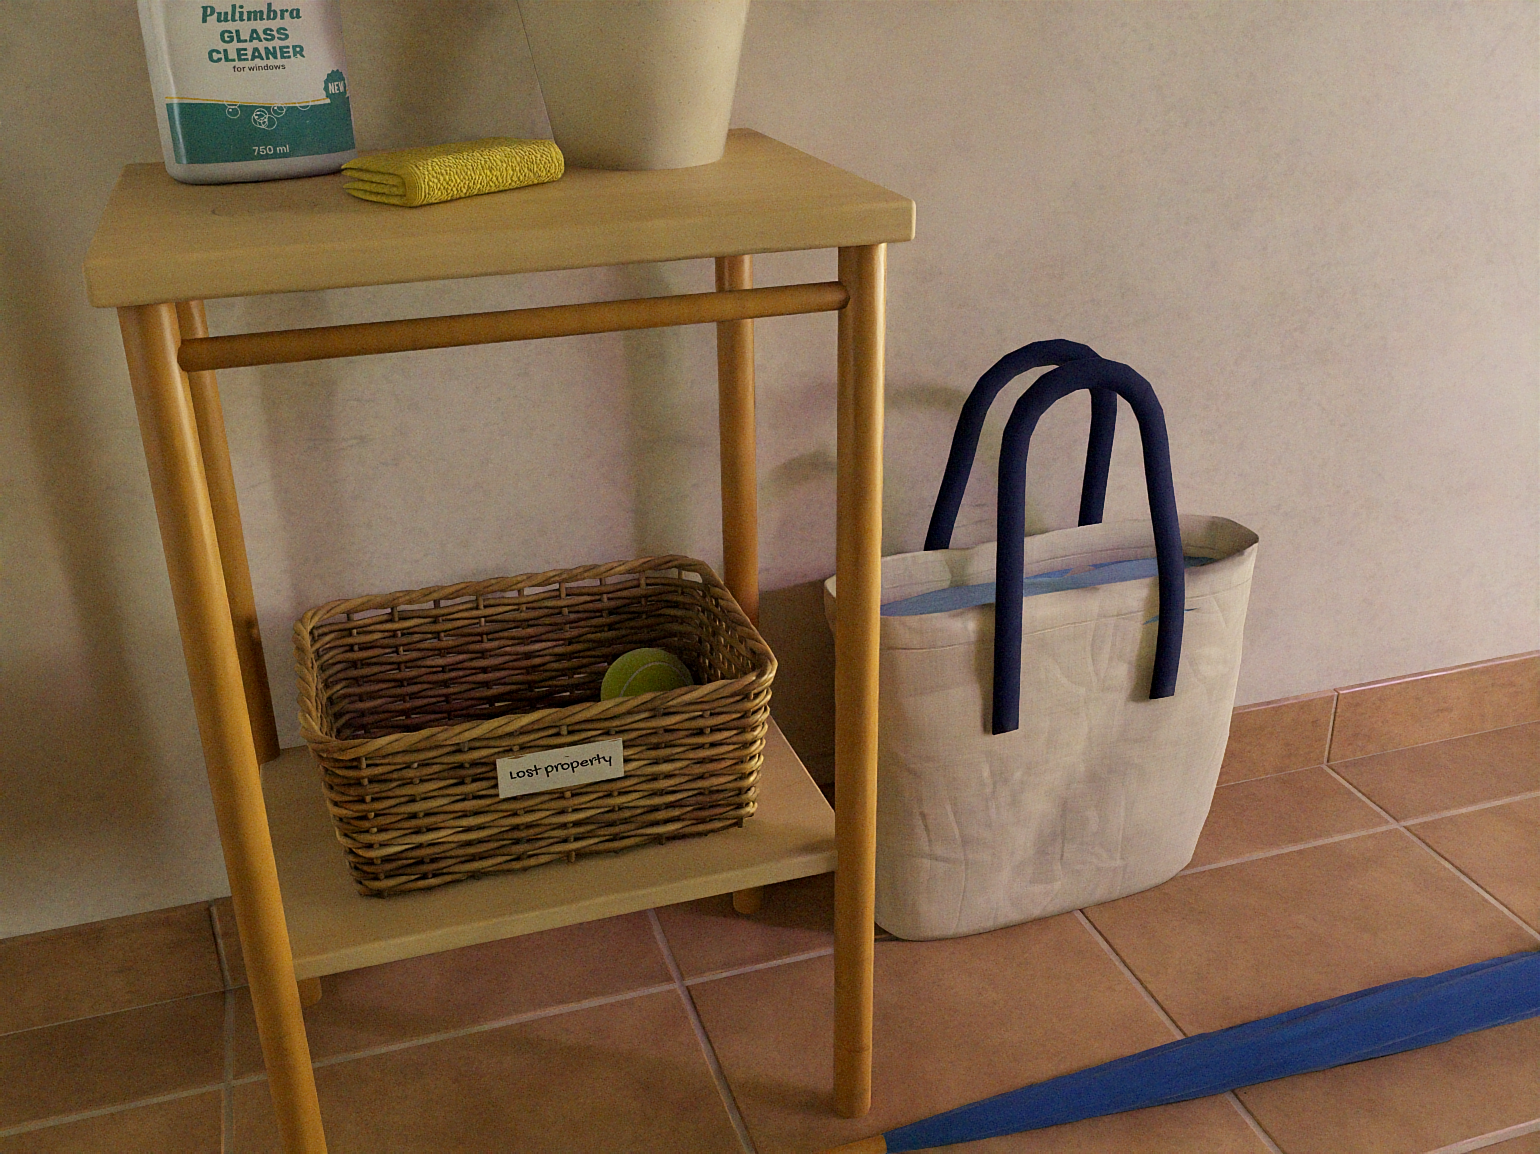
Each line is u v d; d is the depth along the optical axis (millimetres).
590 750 896
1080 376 1060
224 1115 1047
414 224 731
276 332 721
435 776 874
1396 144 1206
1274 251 1209
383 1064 1089
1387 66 1175
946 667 1088
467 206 772
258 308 982
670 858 946
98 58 897
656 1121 1035
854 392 820
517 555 1107
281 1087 879
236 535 990
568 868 938
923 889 1177
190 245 692
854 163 1070
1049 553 1216
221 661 766
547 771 893
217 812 804
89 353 960
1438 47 1183
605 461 1100
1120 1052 1092
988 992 1153
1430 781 1417
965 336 1152
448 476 1067
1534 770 1433
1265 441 1281
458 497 1075
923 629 1070
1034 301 1159
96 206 928
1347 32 1152
